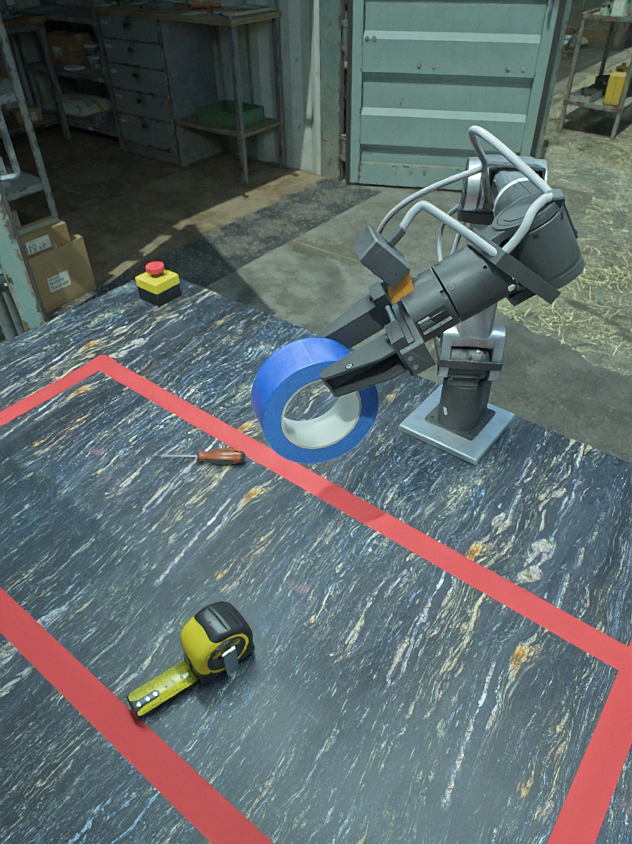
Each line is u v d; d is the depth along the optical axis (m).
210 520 0.896
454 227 0.510
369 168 3.936
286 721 0.675
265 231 3.492
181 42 3.952
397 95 3.661
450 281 0.528
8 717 0.681
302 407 1.091
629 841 0.580
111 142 4.862
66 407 1.102
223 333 1.281
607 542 0.854
